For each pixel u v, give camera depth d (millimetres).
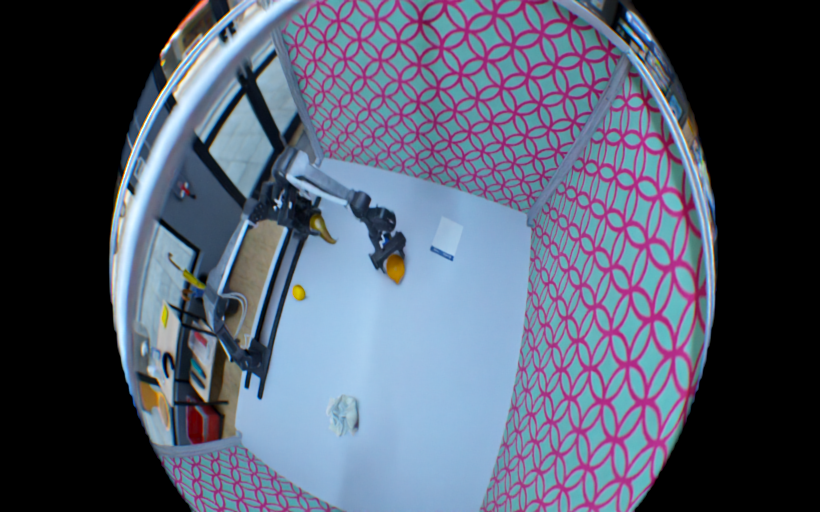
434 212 1033
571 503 259
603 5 1900
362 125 887
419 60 588
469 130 766
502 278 945
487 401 798
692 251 142
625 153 367
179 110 70
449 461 727
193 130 80
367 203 708
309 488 664
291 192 672
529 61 471
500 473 643
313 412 775
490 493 639
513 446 641
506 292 927
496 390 810
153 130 550
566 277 628
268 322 877
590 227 529
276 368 820
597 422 315
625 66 287
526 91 555
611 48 290
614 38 248
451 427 770
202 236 1352
